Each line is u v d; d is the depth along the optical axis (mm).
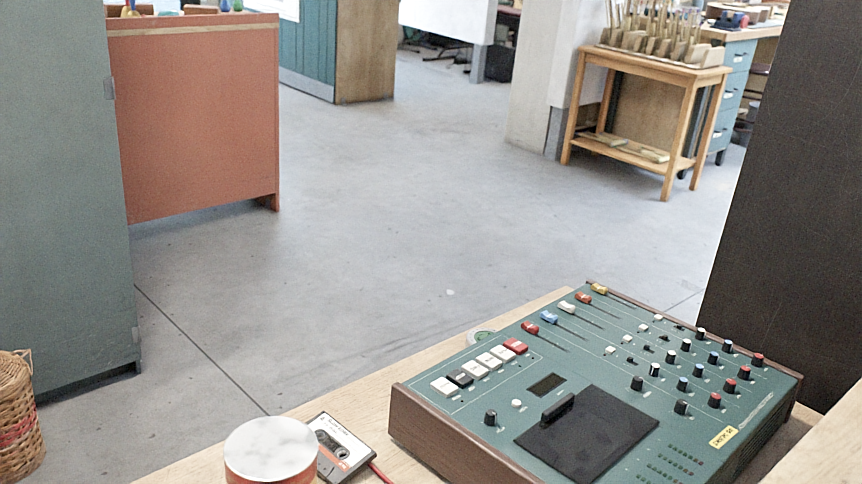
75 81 1724
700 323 1180
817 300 1032
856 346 1008
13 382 1682
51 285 1872
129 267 2004
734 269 1113
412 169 4039
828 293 1019
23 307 1844
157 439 1936
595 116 4748
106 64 1758
